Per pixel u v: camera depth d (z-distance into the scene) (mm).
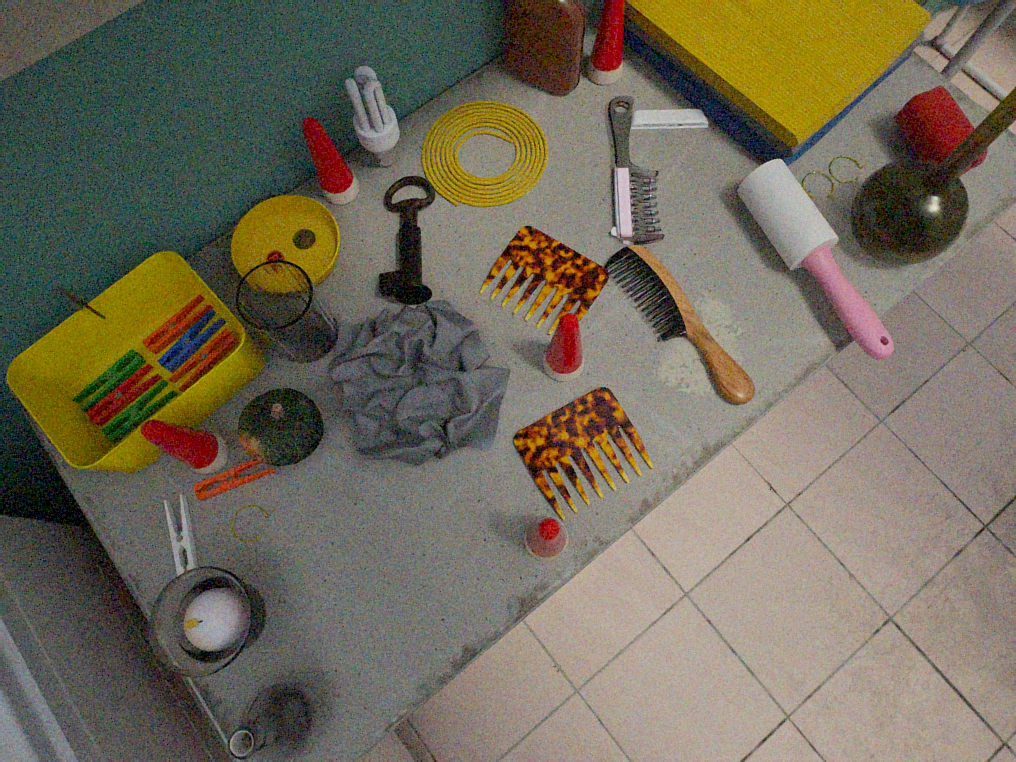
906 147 725
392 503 617
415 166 723
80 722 560
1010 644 1369
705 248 691
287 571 600
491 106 740
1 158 494
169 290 651
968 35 1821
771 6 694
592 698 1345
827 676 1354
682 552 1427
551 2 636
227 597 552
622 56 730
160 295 647
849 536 1435
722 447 630
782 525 1442
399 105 728
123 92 515
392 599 592
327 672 575
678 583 1409
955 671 1355
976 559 1419
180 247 681
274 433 582
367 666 576
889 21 693
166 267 628
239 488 622
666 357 656
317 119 667
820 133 710
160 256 614
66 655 601
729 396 632
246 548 606
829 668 1358
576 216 703
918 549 1426
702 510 1453
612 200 709
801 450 1490
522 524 611
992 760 1308
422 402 623
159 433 531
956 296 1596
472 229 700
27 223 549
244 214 704
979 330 1570
